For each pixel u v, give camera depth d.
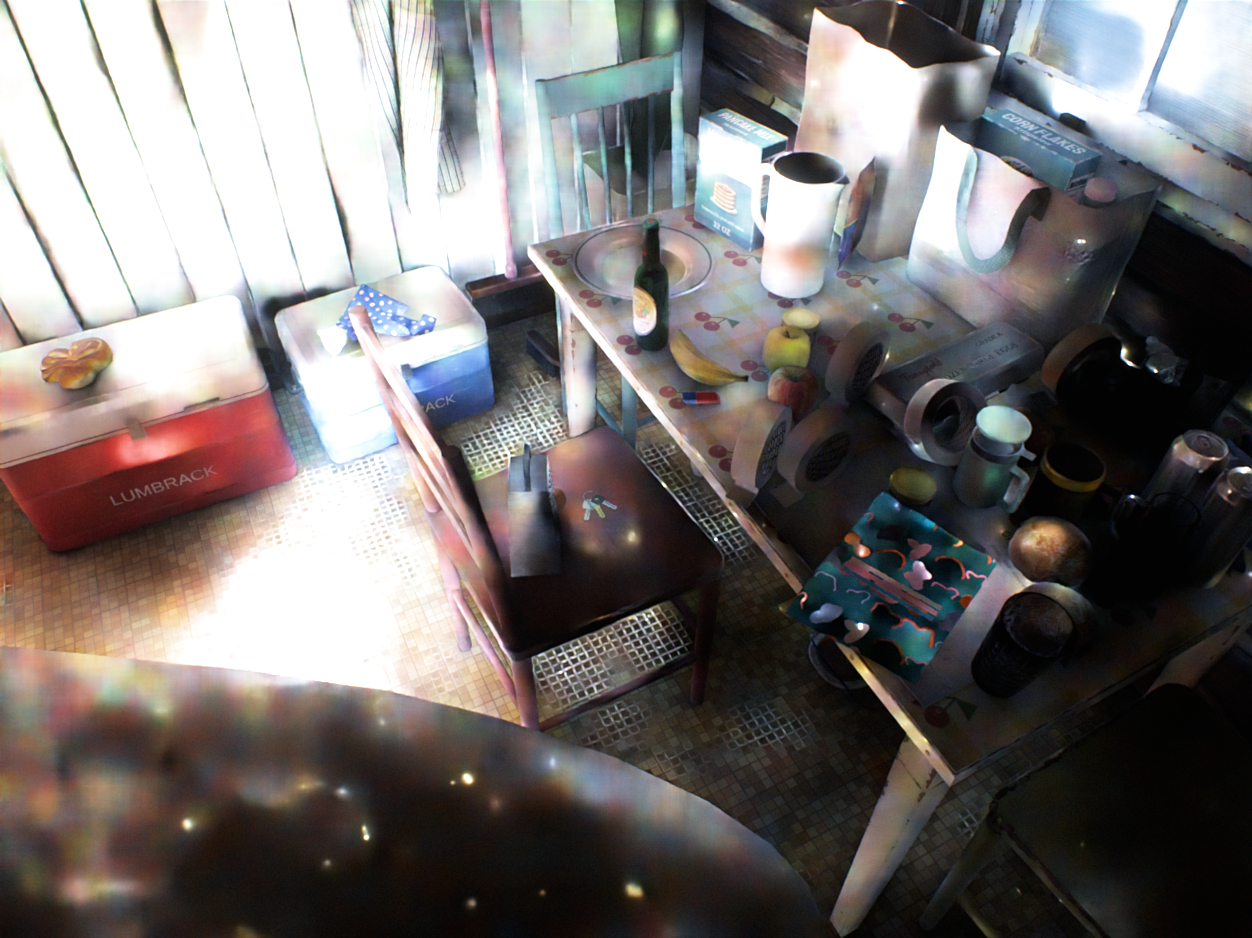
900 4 1.657
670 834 0.172
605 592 1.496
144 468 2.068
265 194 2.194
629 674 1.901
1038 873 1.184
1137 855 1.186
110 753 0.148
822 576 1.136
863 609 1.100
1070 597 1.040
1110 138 1.525
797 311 1.476
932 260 1.562
